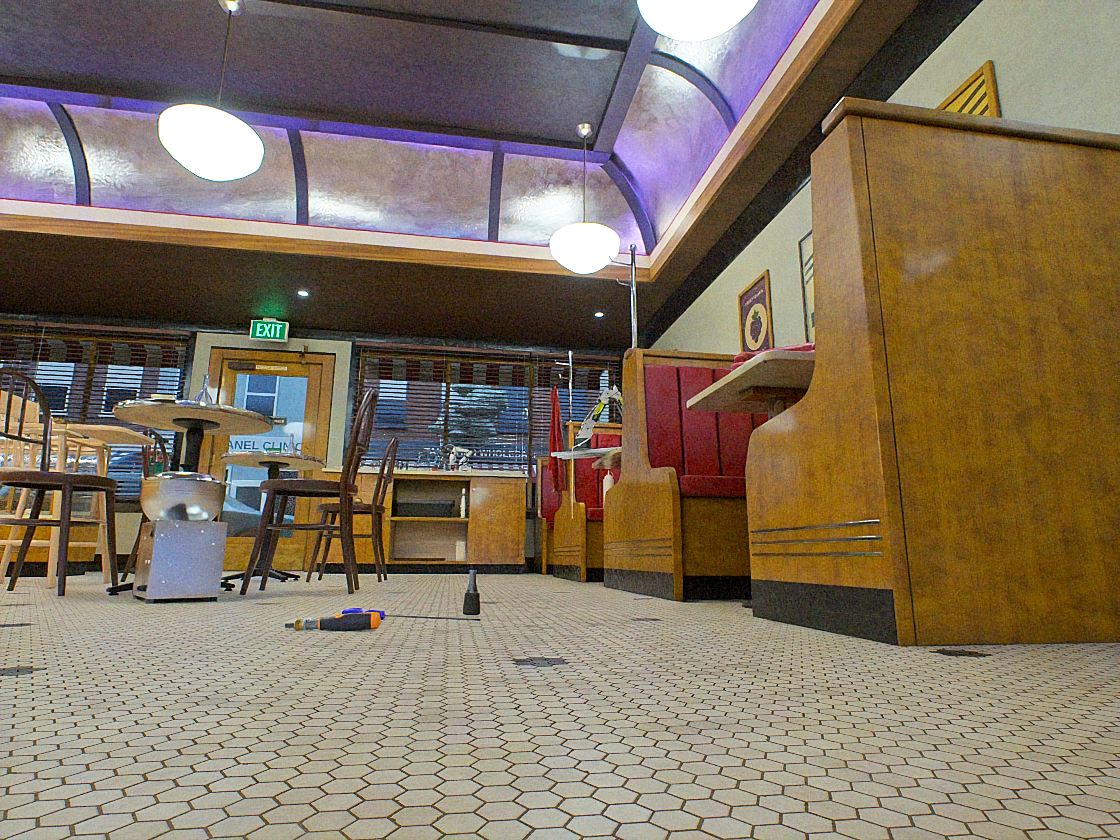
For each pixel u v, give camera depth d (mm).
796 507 1499
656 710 648
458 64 3873
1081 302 1369
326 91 4106
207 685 755
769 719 615
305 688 742
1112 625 1219
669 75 3893
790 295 3744
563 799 408
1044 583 1213
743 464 2891
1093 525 1258
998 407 1278
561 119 4352
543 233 5118
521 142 4507
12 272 5059
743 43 3432
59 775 445
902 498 1200
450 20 3555
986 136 1420
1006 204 1390
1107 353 1352
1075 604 1215
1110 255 1410
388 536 5491
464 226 5016
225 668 868
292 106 4246
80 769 458
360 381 6373
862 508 1257
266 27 3612
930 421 1244
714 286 4877
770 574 1607
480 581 3975
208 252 4699
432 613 1727
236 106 4203
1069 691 758
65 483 2411
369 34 3655
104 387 5811
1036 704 688
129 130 4405
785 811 391
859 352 1287
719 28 2323
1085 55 2007
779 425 1594
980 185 1388
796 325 3663
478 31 3572
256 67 3909
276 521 2815
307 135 4504
